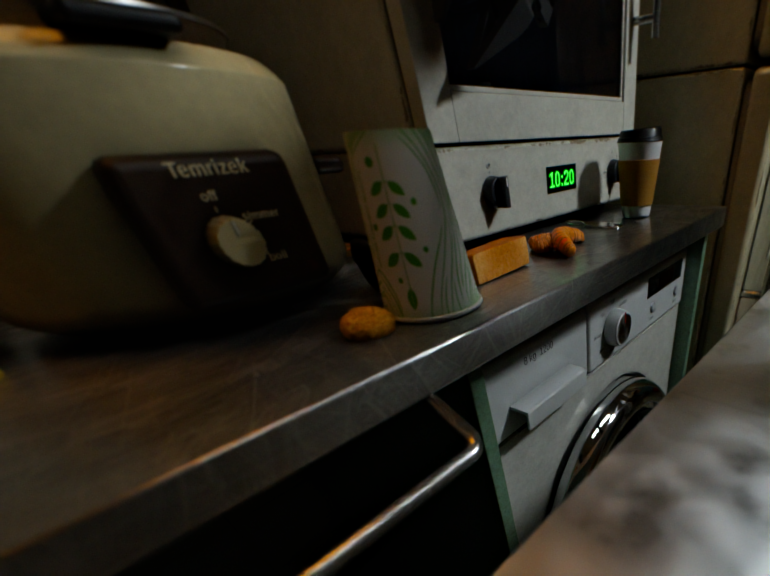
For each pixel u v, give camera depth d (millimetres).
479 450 260
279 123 284
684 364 856
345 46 371
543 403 429
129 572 604
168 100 224
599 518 185
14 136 199
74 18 188
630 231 527
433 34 352
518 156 476
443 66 368
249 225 251
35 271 231
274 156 263
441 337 265
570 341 481
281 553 795
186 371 241
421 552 692
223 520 688
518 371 414
